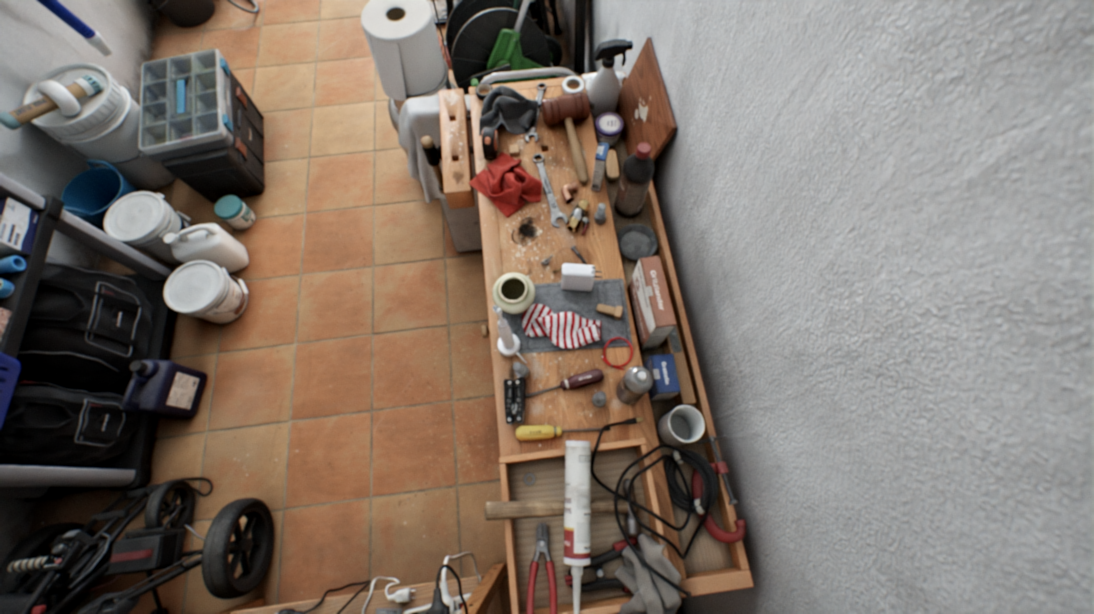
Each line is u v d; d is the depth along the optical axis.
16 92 1.888
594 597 0.908
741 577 0.927
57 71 1.958
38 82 1.932
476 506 1.764
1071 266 0.349
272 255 2.153
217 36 2.665
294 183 2.297
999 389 0.415
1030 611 0.412
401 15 1.581
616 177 1.292
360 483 1.794
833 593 0.706
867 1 0.513
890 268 0.521
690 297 1.178
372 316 2.045
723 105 0.872
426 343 1.997
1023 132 0.372
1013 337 0.398
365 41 2.648
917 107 0.464
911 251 0.491
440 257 2.147
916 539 0.532
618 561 0.931
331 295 2.080
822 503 0.704
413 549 1.711
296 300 2.071
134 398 1.693
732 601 1.137
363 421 1.879
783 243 0.734
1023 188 0.377
